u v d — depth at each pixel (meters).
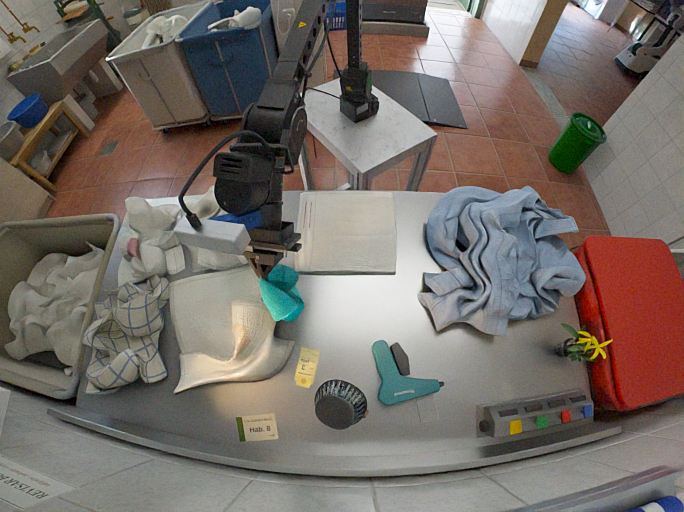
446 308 0.530
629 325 0.485
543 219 0.568
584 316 0.561
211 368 0.503
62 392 0.504
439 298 0.554
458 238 0.630
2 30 1.325
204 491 0.298
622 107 1.393
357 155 0.790
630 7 3.546
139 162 1.966
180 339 0.551
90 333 0.466
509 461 0.411
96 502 0.202
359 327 0.573
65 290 0.717
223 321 0.572
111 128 2.225
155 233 0.663
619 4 3.649
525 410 0.447
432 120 2.012
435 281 0.564
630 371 0.441
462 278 0.546
